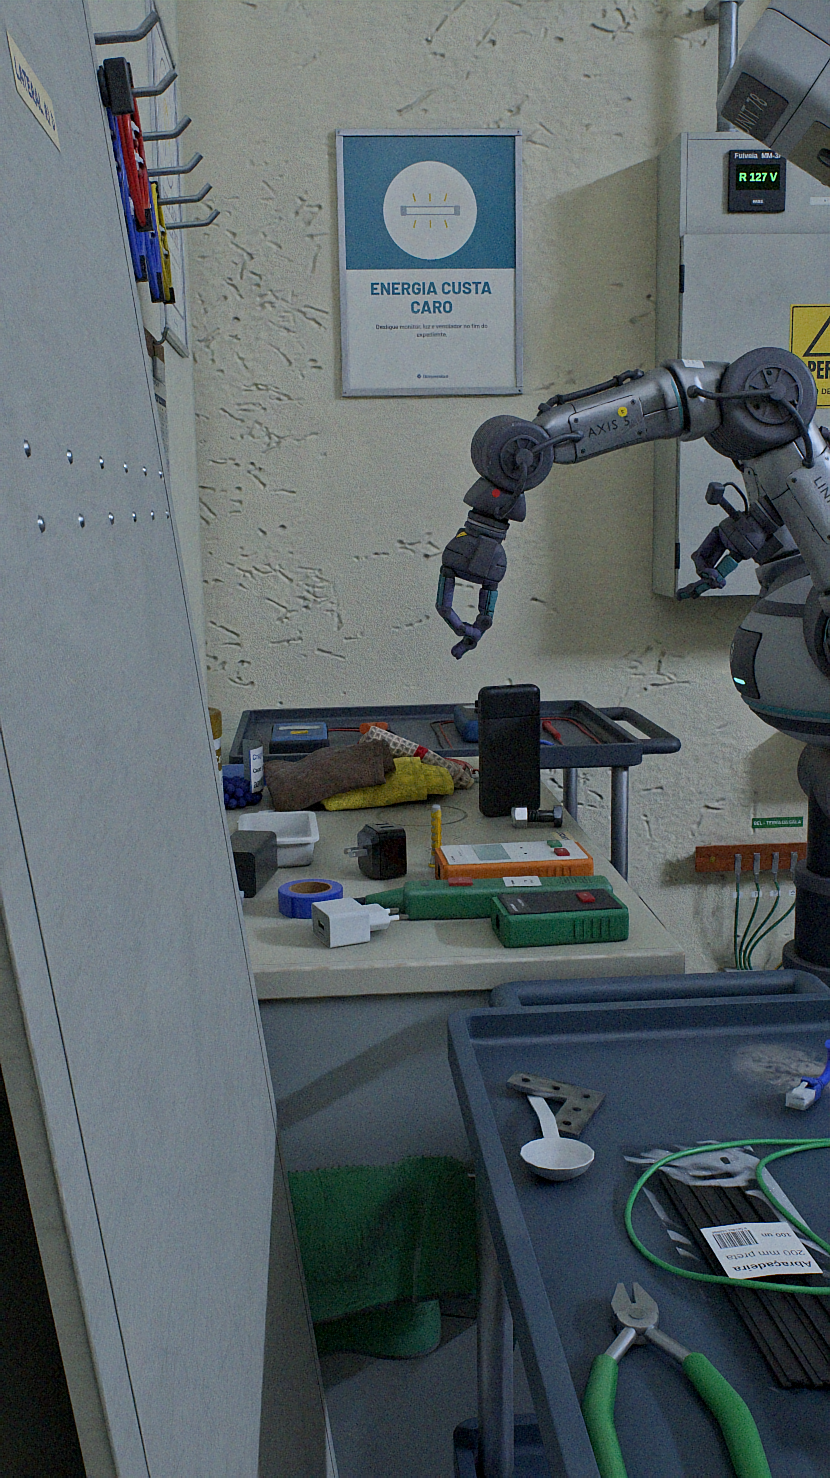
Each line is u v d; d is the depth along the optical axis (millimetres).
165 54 1946
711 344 2220
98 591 520
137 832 526
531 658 2460
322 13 2247
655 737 2066
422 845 1349
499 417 1151
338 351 2342
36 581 410
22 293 457
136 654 595
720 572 1344
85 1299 339
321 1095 1026
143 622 633
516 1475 961
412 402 2366
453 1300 1063
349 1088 1026
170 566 784
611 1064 892
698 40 2297
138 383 763
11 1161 482
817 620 1232
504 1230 652
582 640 2461
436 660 2448
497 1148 734
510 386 2367
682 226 2203
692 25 2292
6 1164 475
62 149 603
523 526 2418
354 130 2273
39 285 492
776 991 1006
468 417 2378
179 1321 459
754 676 1326
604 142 2314
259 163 2280
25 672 377
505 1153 773
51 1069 340
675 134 2320
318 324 2332
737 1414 531
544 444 1113
